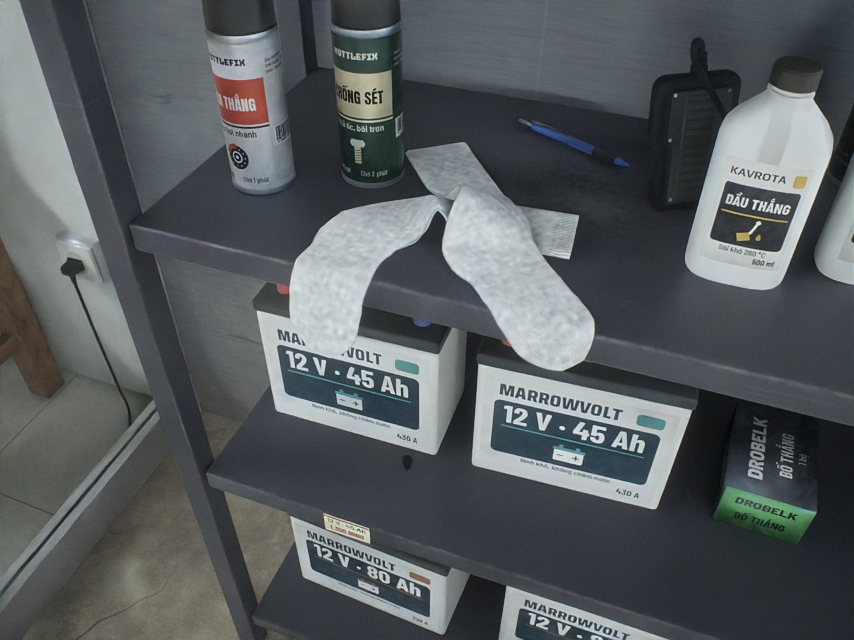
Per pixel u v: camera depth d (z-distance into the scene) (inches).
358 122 27.61
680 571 33.30
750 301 24.22
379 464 37.84
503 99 35.55
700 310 23.88
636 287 24.76
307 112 34.47
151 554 55.80
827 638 30.85
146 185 51.02
